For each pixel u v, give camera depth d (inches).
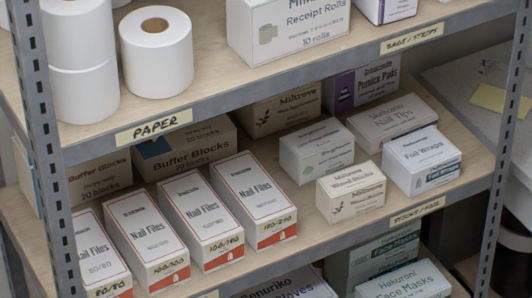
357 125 94.23
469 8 79.78
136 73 71.13
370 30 77.61
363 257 100.90
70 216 71.96
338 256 101.85
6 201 89.51
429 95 99.41
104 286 79.14
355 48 76.28
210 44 76.42
